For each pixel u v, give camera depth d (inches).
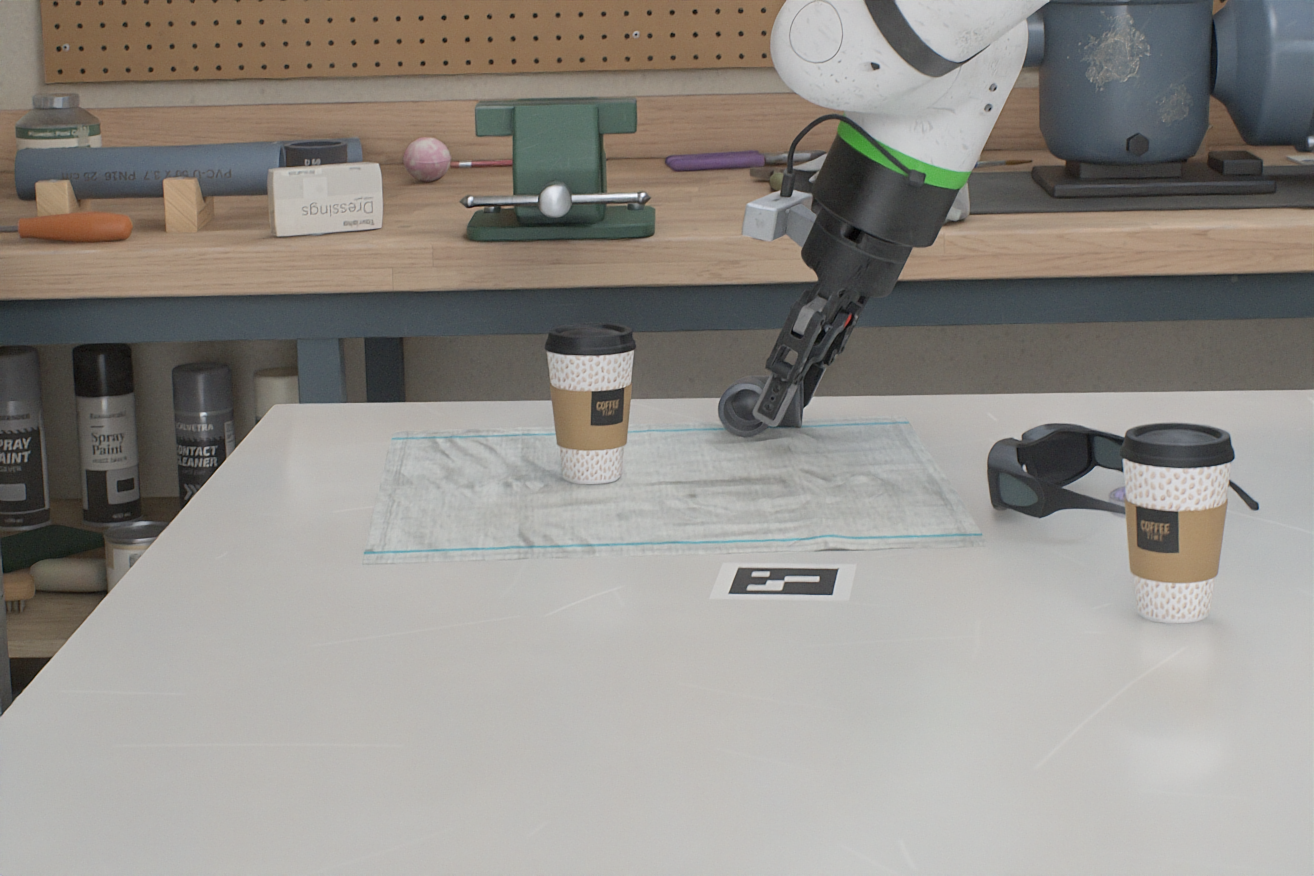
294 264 97.78
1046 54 105.02
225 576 68.08
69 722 56.94
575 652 61.01
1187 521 61.13
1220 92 105.23
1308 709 55.89
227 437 118.61
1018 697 57.11
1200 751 53.51
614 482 76.91
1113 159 104.10
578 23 120.70
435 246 97.61
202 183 102.48
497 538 71.02
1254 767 52.53
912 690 57.74
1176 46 102.97
